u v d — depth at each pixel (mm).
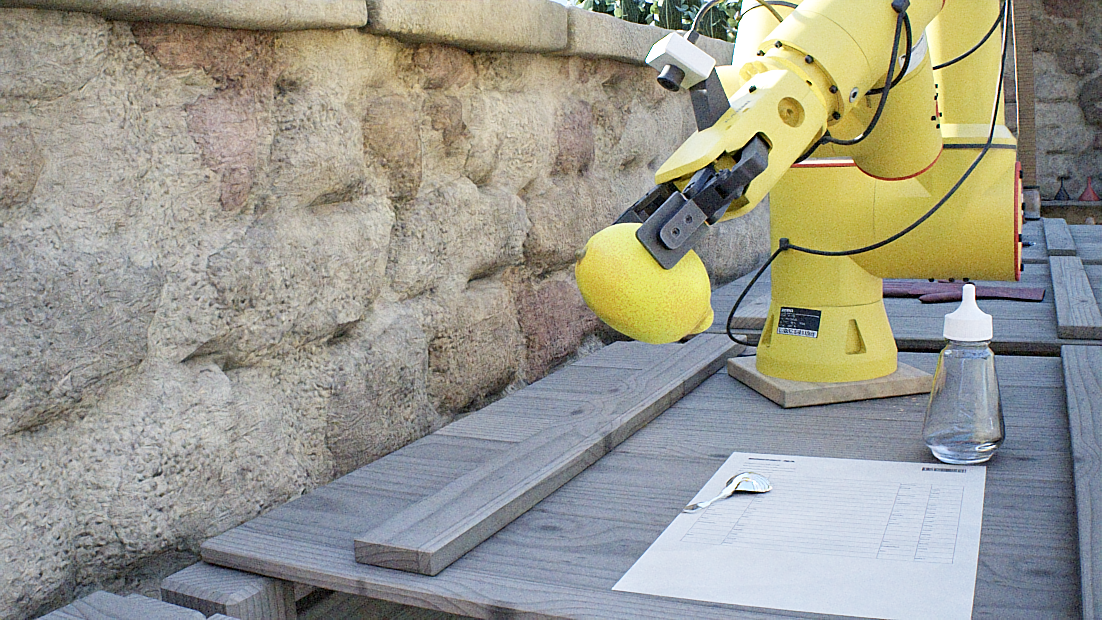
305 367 1031
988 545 629
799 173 1026
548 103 1468
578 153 1530
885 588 587
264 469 944
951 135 946
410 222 1180
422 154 1201
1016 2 4147
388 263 1166
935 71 962
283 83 997
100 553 802
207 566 740
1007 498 707
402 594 655
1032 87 4167
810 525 701
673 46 707
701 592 611
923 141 806
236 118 920
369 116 1098
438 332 1204
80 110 783
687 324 689
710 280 2199
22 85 716
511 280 1426
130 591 834
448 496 767
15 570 717
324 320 1030
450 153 1277
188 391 869
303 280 995
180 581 713
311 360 1037
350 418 1056
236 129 917
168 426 848
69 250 768
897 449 849
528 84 1431
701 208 668
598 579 645
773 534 692
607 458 895
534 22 1321
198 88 901
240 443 924
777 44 724
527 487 778
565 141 1492
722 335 1304
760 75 728
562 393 1136
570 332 1529
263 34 939
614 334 1710
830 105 722
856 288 1024
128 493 809
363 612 855
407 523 715
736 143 676
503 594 633
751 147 664
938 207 892
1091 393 890
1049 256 1847
